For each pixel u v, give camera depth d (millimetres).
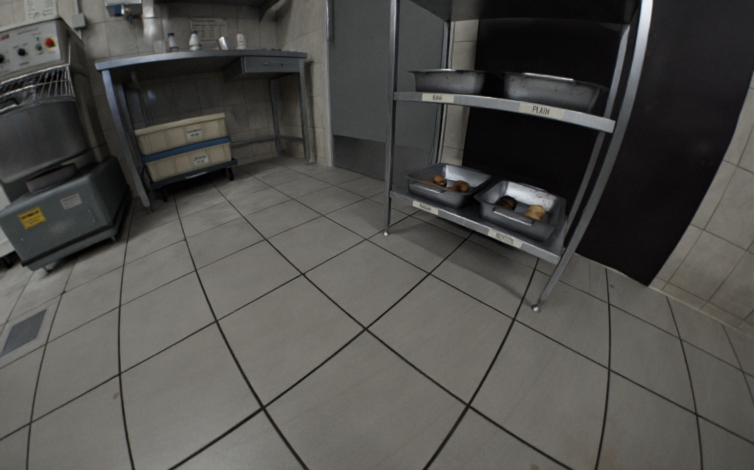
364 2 1026
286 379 441
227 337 514
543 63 658
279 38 1660
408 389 434
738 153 298
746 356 281
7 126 318
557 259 513
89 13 648
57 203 558
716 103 304
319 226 1007
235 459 290
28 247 484
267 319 576
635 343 456
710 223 423
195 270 725
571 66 597
